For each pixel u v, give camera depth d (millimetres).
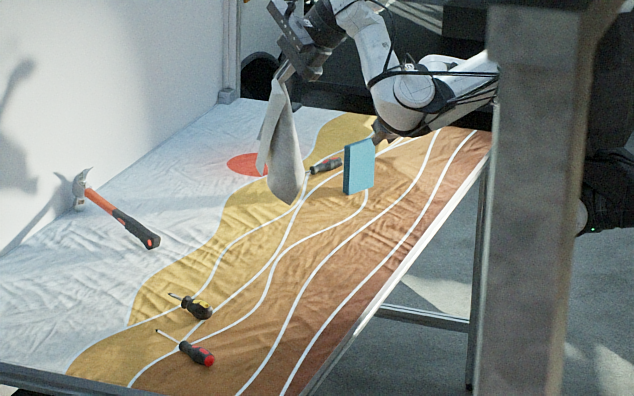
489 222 791
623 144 3201
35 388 2989
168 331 3124
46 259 3442
